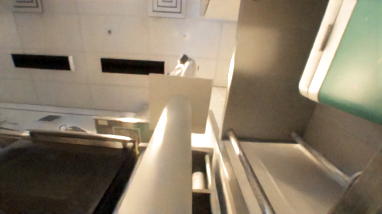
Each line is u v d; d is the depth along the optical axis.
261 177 0.692
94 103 2.755
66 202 0.522
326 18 0.354
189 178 0.300
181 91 0.747
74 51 2.399
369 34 0.258
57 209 0.494
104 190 0.587
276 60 0.743
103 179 0.638
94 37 2.319
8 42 2.351
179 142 0.372
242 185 0.642
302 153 0.889
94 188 0.591
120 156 0.792
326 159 0.658
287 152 0.895
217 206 0.613
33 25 2.251
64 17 2.208
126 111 2.800
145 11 2.177
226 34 2.284
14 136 0.970
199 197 0.690
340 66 0.308
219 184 0.806
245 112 0.855
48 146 0.808
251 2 0.649
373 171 0.167
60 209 0.495
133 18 2.214
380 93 0.235
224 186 0.708
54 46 2.373
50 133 0.924
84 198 0.545
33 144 0.811
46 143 0.831
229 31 2.267
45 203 0.508
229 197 0.615
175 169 0.283
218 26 2.243
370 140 0.556
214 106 1.621
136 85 2.614
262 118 0.868
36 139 0.851
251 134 0.910
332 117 0.731
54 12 2.178
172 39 2.324
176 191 0.240
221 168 0.790
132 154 0.888
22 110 2.501
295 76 0.771
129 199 0.224
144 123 1.609
